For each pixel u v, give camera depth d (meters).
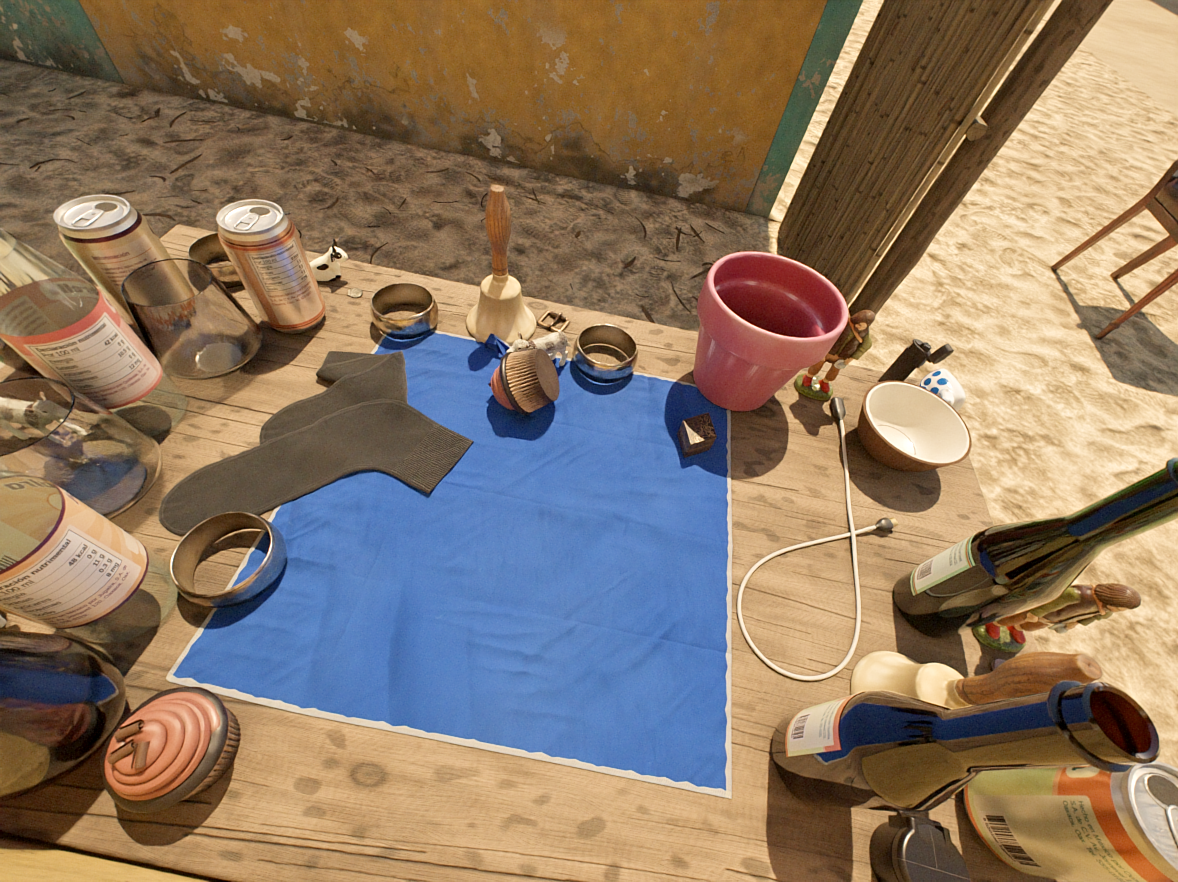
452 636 0.381
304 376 0.510
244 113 2.368
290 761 0.326
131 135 2.156
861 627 0.425
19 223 1.739
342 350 0.537
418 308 0.589
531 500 0.453
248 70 2.242
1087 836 0.273
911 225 1.340
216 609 0.373
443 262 1.899
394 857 0.305
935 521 0.499
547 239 2.071
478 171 2.319
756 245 2.243
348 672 0.359
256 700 0.343
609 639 0.394
